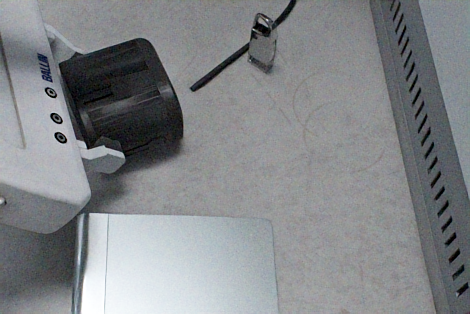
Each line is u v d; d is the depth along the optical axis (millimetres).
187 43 568
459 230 426
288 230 498
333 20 585
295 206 507
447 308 456
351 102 549
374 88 556
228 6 587
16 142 389
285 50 569
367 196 513
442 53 456
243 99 546
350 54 570
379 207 509
